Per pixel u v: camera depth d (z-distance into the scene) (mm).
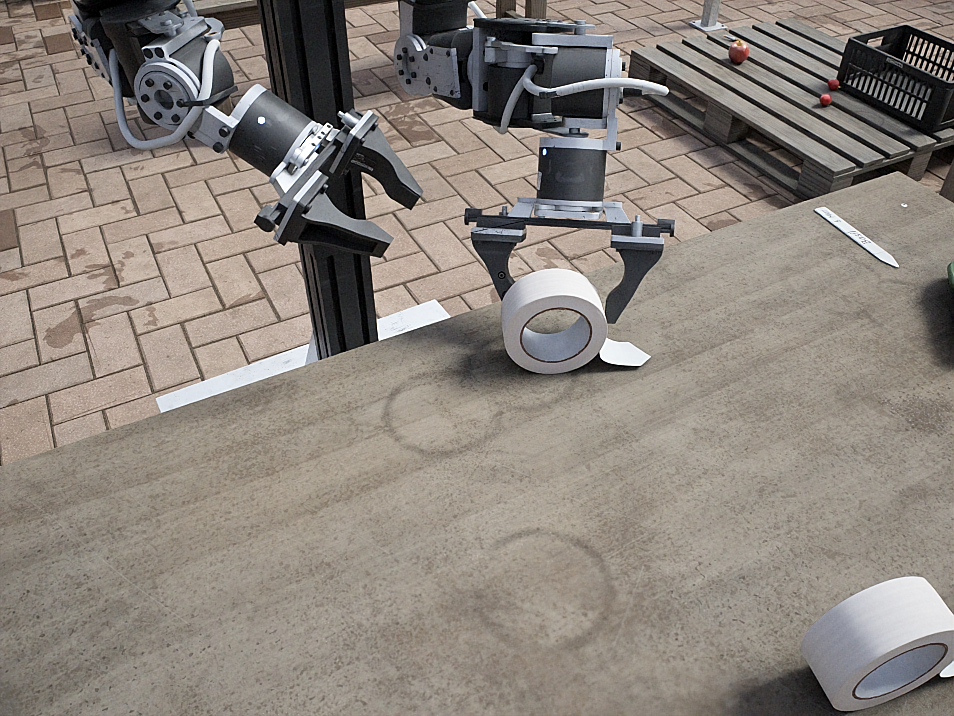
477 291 2091
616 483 612
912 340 740
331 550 565
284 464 622
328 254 852
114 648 507
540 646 514
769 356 721
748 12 3659
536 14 2929
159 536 571
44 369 1855
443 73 752
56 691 485
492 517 588
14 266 2151
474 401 675
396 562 558
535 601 537
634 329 746
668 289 791
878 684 480
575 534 578
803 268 820
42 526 575
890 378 701
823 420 663
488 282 2119
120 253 2198
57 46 3286
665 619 529
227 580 546
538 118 704
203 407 665
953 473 622
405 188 669
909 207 912
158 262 2171
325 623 523
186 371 1856
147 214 2344
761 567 559
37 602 530
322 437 643
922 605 441
